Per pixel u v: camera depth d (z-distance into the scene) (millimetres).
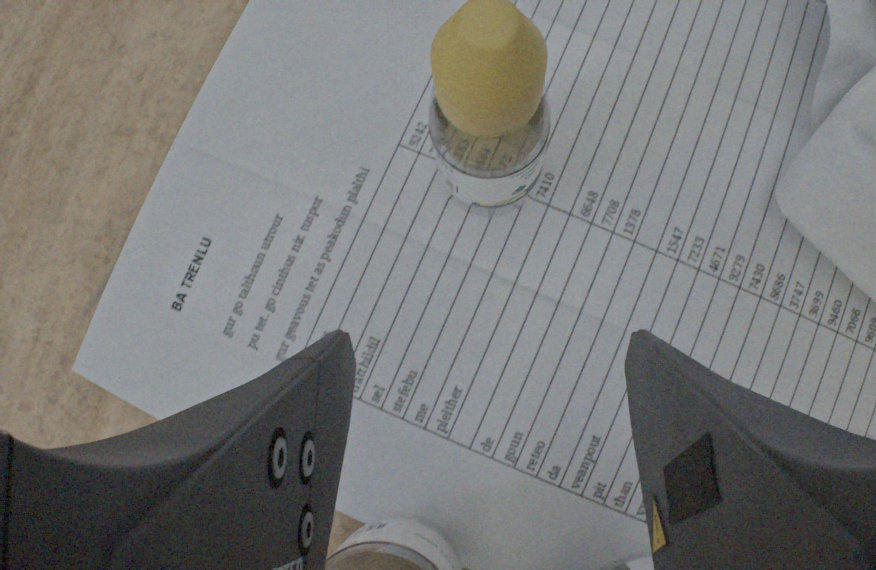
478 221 230
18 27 251
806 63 233
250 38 243
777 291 223
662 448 117
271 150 237
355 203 233
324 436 124
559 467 219
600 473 218
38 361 232
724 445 88
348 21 242
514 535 216
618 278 226
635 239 227
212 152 238
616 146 232
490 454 220
